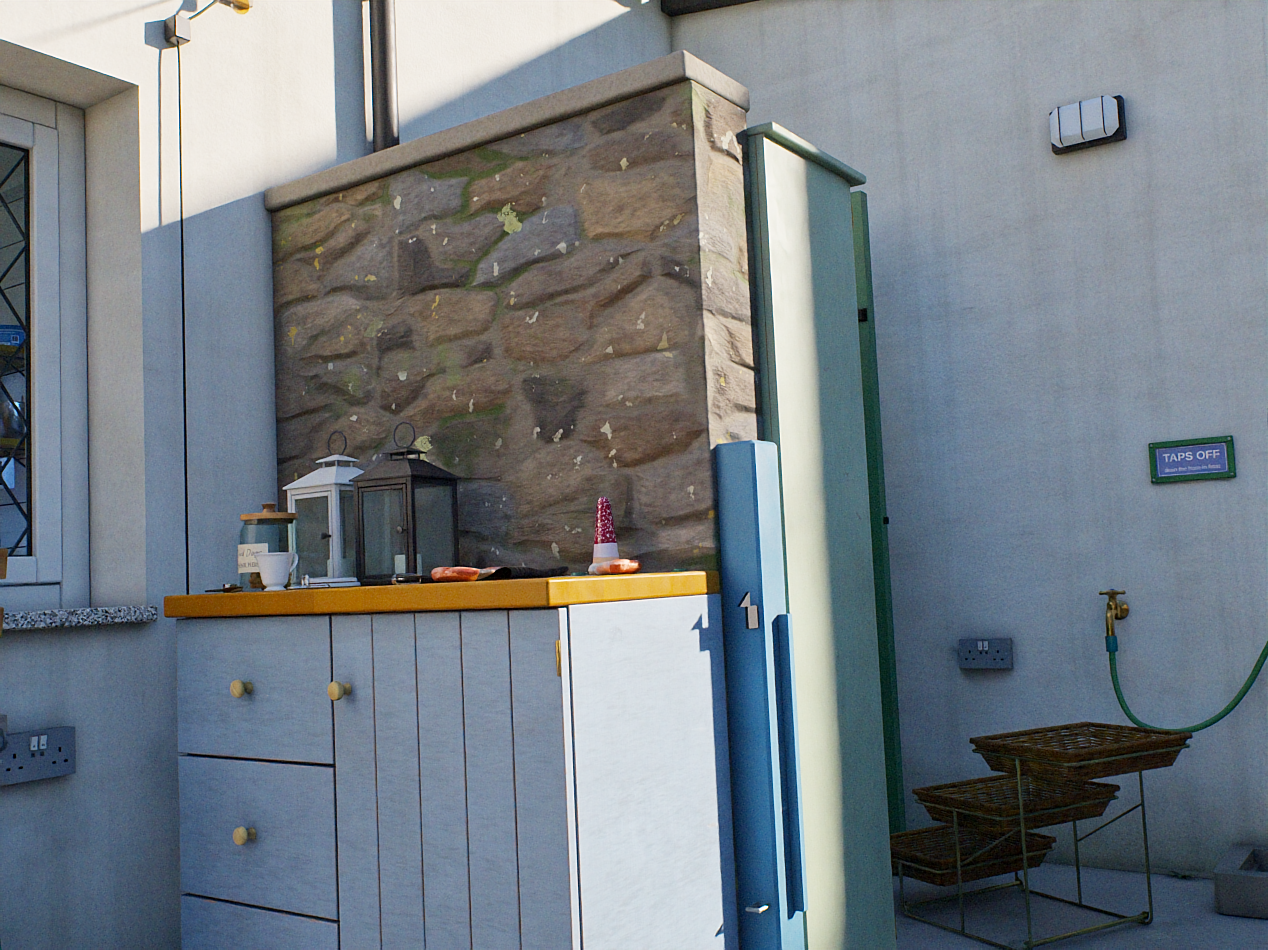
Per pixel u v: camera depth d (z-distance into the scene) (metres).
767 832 2.029
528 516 2.325
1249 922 2.848
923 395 3.749
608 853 1.754
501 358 2.379
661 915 1.850
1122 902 3.057
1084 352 3.477
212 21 2.713
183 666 2.199
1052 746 2.928
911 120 3.806
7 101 2.517
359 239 2.625
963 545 3.659
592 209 2.264
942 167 3.742
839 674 2.373
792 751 2.066
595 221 2.259
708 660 2.020
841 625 2.398
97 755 2.351
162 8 2.609
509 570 2.000
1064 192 3.527
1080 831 3.435
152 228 2.545
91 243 2.627
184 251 2.604
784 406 2.275
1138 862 3.344
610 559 2.115
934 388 3.730
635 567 2.003
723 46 4.213
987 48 3.674
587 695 1.744
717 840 1.997
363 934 1.909
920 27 3.800
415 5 3.260
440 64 3.323
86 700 2.341
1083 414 3.473
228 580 2.628
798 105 4.037
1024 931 2.858
